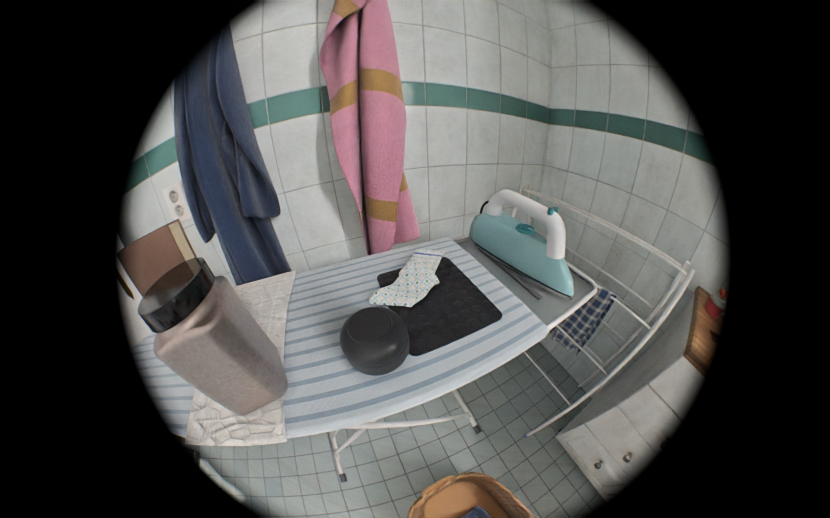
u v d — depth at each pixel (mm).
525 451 619
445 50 438
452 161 659
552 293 346
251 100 324
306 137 448
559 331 620
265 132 389
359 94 363
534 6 373
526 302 333
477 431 725
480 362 230
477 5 354
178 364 83
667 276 409
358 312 227
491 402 864
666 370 228
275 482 444
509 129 668
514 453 622
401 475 581
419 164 622
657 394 238
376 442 711
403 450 683
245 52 238
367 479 554
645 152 390
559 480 453
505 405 838
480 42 445
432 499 480
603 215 630
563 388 850
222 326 116
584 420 489
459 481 544
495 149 694
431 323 284
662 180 365
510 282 381
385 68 319
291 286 357
